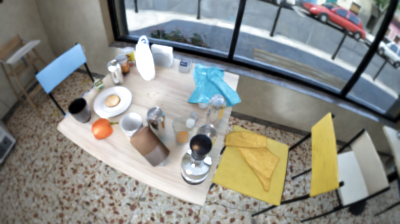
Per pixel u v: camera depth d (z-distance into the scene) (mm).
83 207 879
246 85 1290
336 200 941
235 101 734
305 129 1399
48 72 743
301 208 953
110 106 650
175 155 539
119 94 714
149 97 724
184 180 465
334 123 1209
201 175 389
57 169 1038
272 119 1458
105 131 525
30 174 922
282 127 1488
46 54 1742
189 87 787
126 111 657
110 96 684
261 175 750
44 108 1477
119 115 640
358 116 1037
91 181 1039
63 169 1052
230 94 754
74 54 901
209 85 801
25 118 1329
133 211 937
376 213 687
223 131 621
